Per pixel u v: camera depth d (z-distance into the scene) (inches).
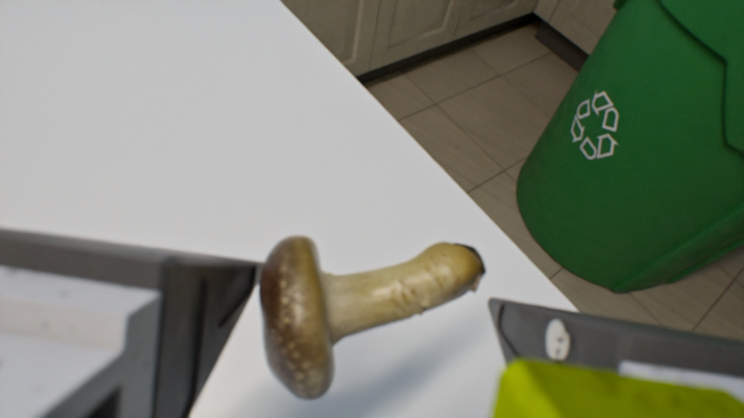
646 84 31.49
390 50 52.17
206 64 10.64
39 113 9.07
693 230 35.93
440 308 8.12
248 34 11.50
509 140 56.98
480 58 65.88
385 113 10.70
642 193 35.50
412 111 57.02
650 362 2.26
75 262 2.15
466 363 7.63
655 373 2.17
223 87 10.31
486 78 63.32
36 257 2.15
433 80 61.17
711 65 27.35
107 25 10.85
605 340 2.41
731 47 25.60
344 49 47.24
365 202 9.15
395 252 8.61
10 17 10.47
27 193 8.04
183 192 8.59
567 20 62.68
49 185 8.20
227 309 3.49
